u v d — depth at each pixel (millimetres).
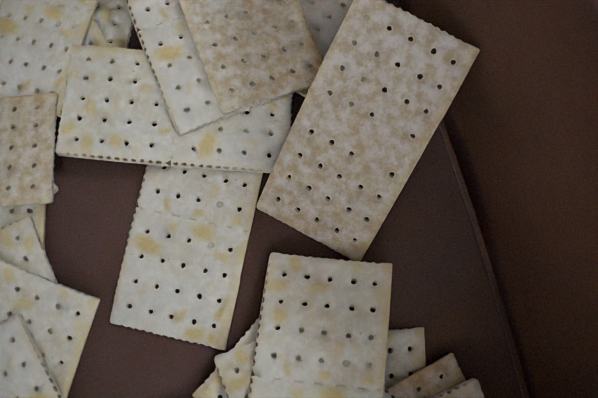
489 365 238
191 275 238
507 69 191
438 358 238
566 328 191
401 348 235
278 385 211
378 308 223
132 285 236
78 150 236
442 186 256
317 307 223
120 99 242
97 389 229
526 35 173
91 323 224
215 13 246
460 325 241
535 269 207
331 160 233
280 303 241
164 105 245
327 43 259
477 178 241
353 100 224
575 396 192
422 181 256
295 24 252
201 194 246
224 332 233
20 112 238
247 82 243
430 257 248
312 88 226
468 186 253
